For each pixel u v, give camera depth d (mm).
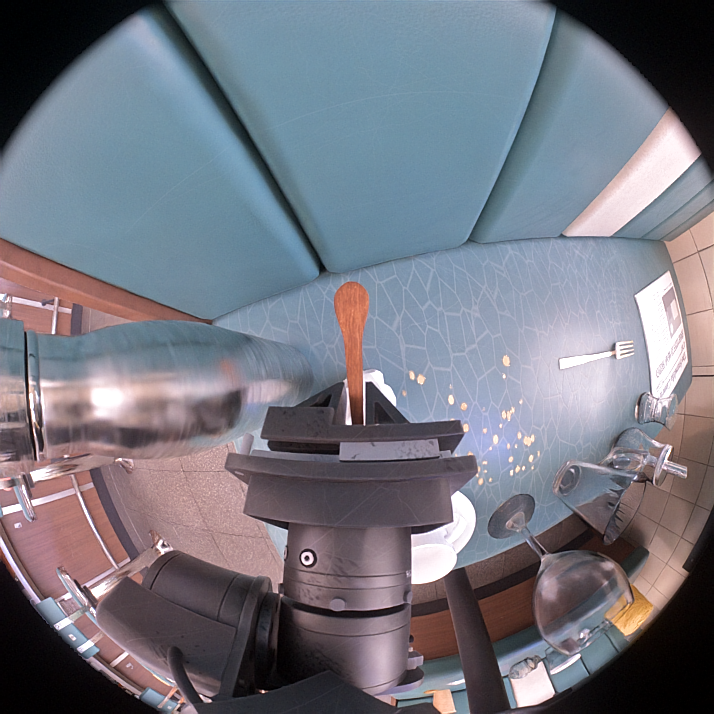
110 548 599
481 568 591
